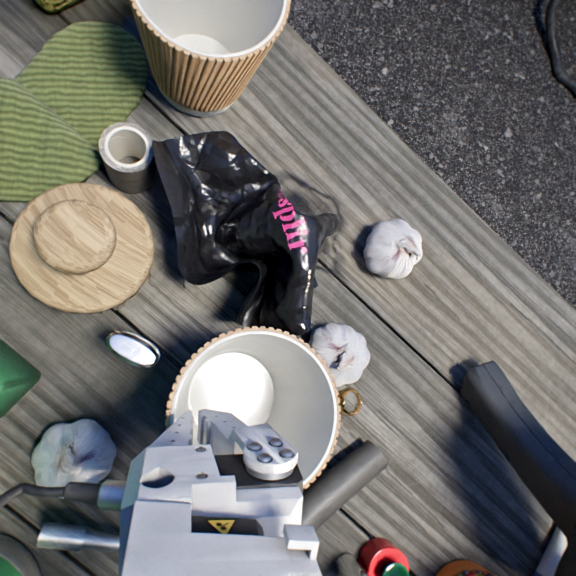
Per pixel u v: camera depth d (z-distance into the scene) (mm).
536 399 458
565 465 364
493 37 1545
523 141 1528
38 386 357
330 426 297
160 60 330
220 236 387
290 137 429
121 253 342
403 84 1446
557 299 478
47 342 362
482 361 449
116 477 362
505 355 456
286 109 431
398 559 386
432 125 1454
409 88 1449
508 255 470
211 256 393
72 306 334
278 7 328
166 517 161
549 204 1524
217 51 417
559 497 352
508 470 443
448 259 454
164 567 140
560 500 351
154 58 334
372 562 381
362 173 442
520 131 1529
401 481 416
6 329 356
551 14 1513
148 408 373
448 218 459
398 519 412
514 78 1547
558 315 476
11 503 344
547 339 469
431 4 1502
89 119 383
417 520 416
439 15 1505
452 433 433
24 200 367
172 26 395
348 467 382
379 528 407
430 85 1468
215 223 398
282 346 315
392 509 412
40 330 361
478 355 449
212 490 181
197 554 147
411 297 440
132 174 345
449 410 435
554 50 1558
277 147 425
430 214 455
